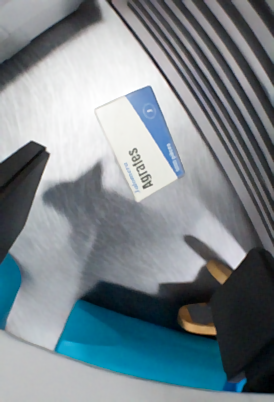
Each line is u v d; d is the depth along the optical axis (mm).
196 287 258
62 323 260
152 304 260
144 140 206
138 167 209
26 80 211
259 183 161
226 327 90
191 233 246
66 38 205
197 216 243
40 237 240
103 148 227
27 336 263
